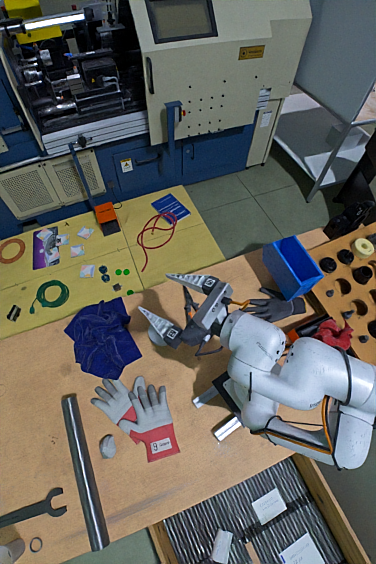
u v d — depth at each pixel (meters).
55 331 0.986
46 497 0.711
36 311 1.818
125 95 1.655
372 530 1.088
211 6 1.382
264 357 0.429
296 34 1.680
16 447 0.785
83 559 1.228
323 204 2.524
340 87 1.727
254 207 2.489
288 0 1.549
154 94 1.602
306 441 0.454
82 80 1.673
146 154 2.109
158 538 0.970
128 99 1.719
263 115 2.229
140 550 1.256
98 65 1.498
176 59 1.468
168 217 2.187
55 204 2.151
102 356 0.931
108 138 1.812
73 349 0.953
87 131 1.698
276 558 1.074
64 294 1.855
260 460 0.776
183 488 0.740
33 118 1.506
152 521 0.696
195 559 1.079
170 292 1.072
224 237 2.307
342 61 1.634
